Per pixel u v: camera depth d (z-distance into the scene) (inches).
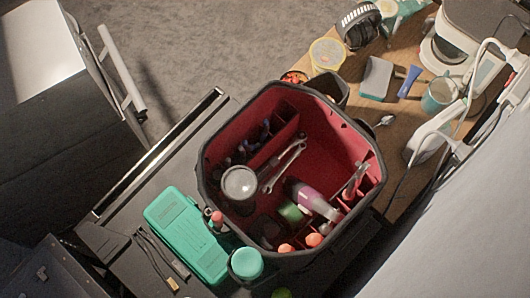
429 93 54.48
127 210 54.78
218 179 49.42
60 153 60.73
